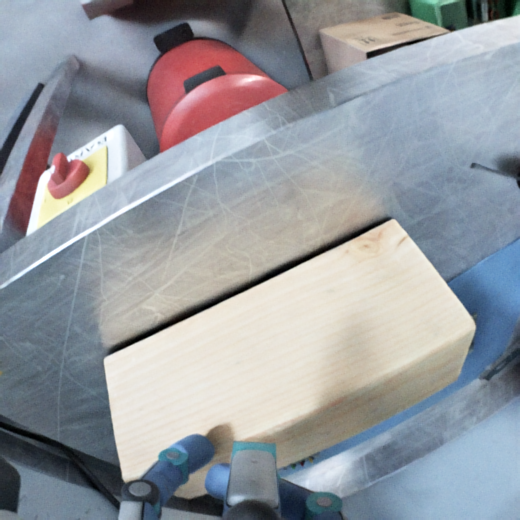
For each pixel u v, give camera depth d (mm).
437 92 184
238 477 105
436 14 676
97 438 334
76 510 333
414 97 183
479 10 769
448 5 763
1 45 727
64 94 623
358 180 212
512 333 491
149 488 135
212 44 830
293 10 724
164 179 187
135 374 232
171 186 183
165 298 232
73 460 374
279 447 210
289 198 208
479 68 177
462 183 238
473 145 217
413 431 653
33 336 222
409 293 203
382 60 191
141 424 210
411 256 216
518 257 333
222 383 210
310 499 135
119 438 209
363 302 210
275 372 204
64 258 191
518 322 469
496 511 504
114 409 222
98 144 330
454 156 219
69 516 317
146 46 869
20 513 260
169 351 234
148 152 1083
